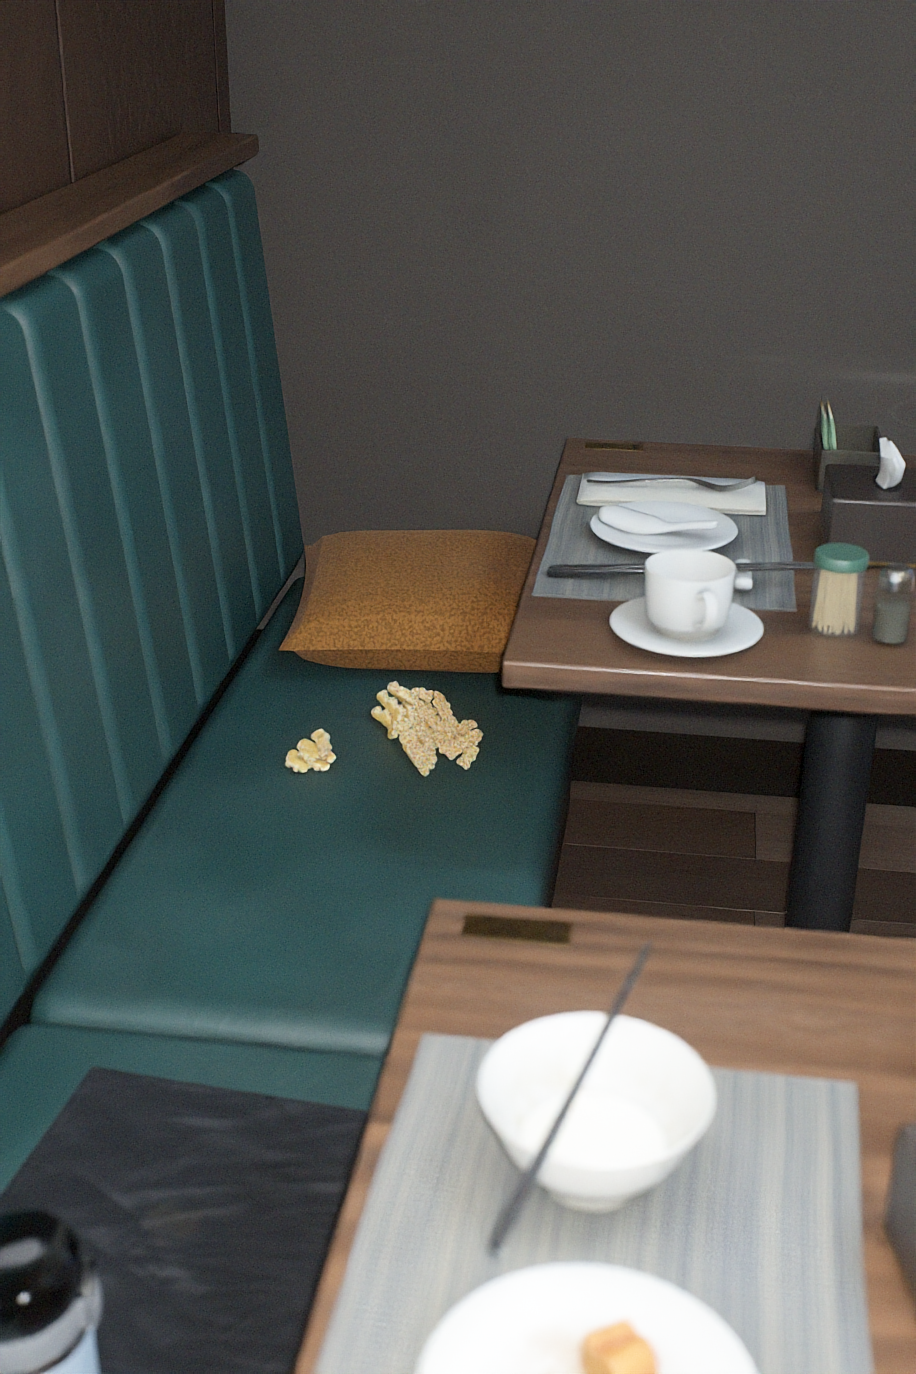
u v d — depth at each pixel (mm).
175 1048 1464
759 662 1524
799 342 2497
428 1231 873
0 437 1457
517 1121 913
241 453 2163
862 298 2456
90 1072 1433
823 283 2455
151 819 1829
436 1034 1026
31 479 1519
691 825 2741
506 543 2292
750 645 1527
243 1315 1191
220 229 2093
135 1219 1276
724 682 1500
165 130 2180
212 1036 1512
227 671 2101
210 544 2056
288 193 2509
